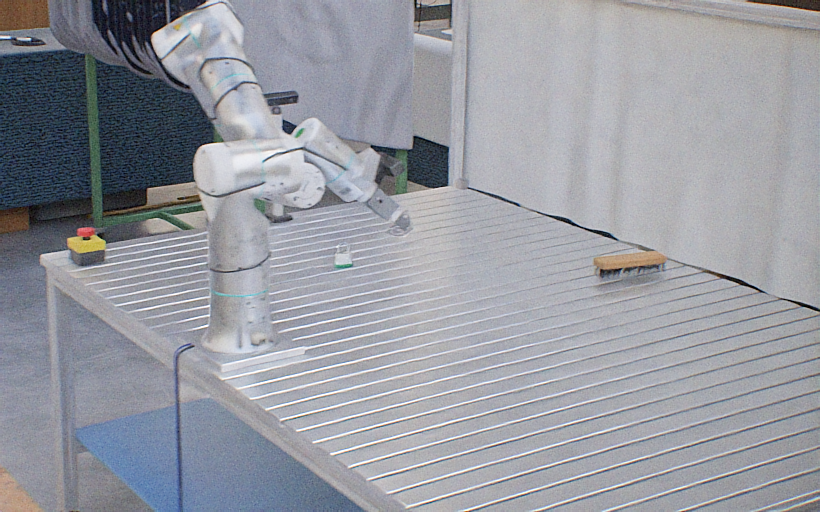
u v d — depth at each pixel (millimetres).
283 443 2727
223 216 2909
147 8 4946
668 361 2975
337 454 2565
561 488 2432
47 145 6331
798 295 3324
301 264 3597
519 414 2720
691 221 3559
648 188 3685
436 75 6332
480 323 3188
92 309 3466
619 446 2595
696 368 2940
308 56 4771
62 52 6267
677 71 3540
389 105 4976
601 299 3339
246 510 3399
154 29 4920
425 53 6374
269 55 4702
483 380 2877
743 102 3377
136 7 5055
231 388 2861
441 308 3293
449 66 6242
